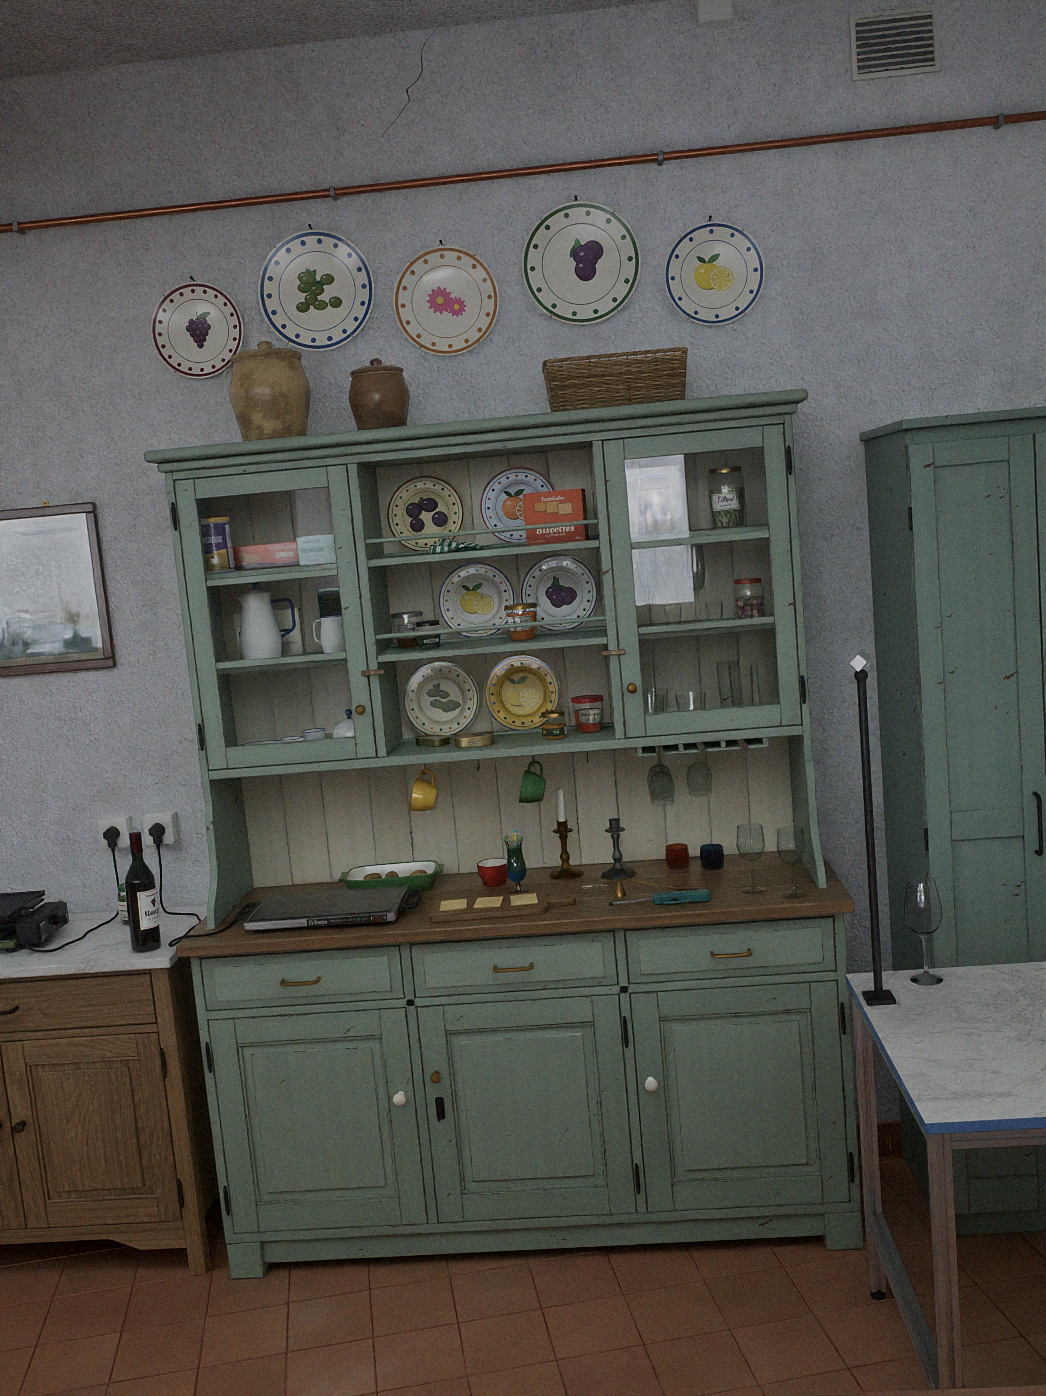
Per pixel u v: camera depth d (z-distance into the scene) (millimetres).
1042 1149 3161
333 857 3655
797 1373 2797
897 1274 2764
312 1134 3284
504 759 3589
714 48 3334
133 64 3425
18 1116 3354
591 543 3224
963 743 3051
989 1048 2513
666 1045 3203
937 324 3391
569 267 3417
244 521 3544
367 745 3322
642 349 3444
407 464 3498
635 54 3347
